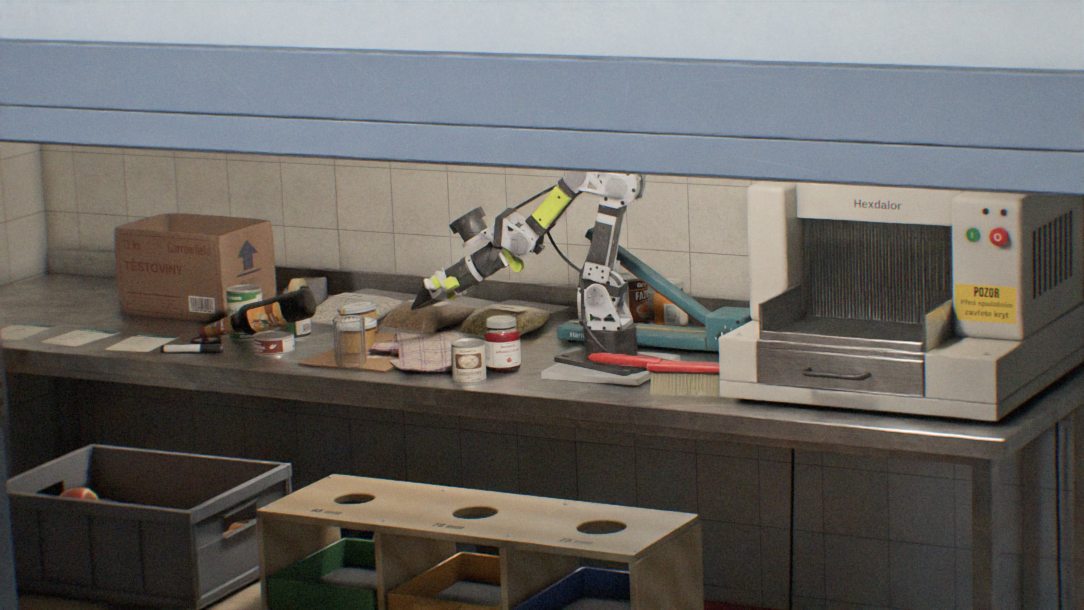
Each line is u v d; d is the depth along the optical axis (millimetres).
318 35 1491
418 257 6576
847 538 6205
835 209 5572
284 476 4734
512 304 6450
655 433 5609
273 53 1492
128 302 6550
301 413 6824
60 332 6404
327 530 4689
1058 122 1298
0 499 1865
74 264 7020
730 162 1380
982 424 5320
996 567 5338
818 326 5580
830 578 6245
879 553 6176
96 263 6987
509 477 6583
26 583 4666
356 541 4715
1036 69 1304
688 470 6357
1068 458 5925
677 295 5987
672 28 1393
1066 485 5939
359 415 6746
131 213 6940
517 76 1426
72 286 6897
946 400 5327
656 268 6289
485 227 5857
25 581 4667
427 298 5870
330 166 6639
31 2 1575
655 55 1401
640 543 4264
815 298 5670
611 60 1400
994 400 5280
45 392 7114
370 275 6615
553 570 4451
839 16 1351
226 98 1512
